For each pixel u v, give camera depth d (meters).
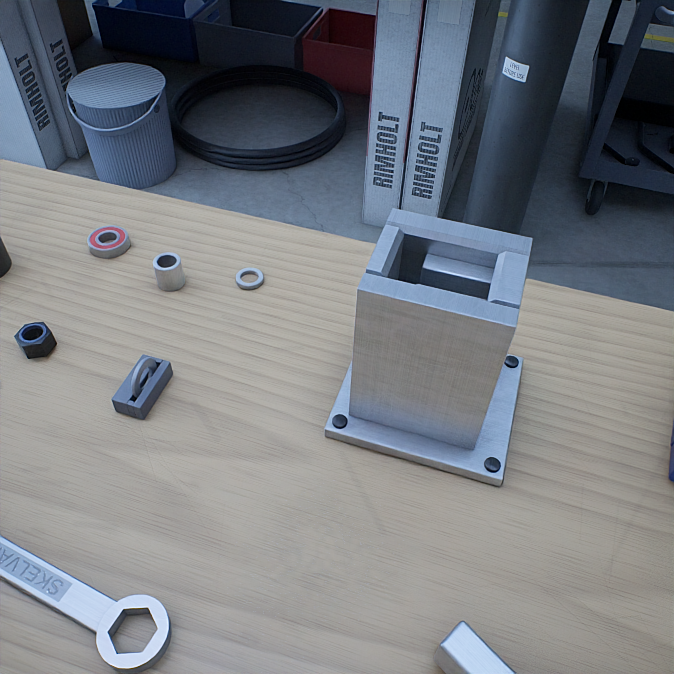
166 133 1.914
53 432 0.360
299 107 2.311
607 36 2.279
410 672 0.282
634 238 1.859
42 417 0.367
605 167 1.784
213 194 1.948
